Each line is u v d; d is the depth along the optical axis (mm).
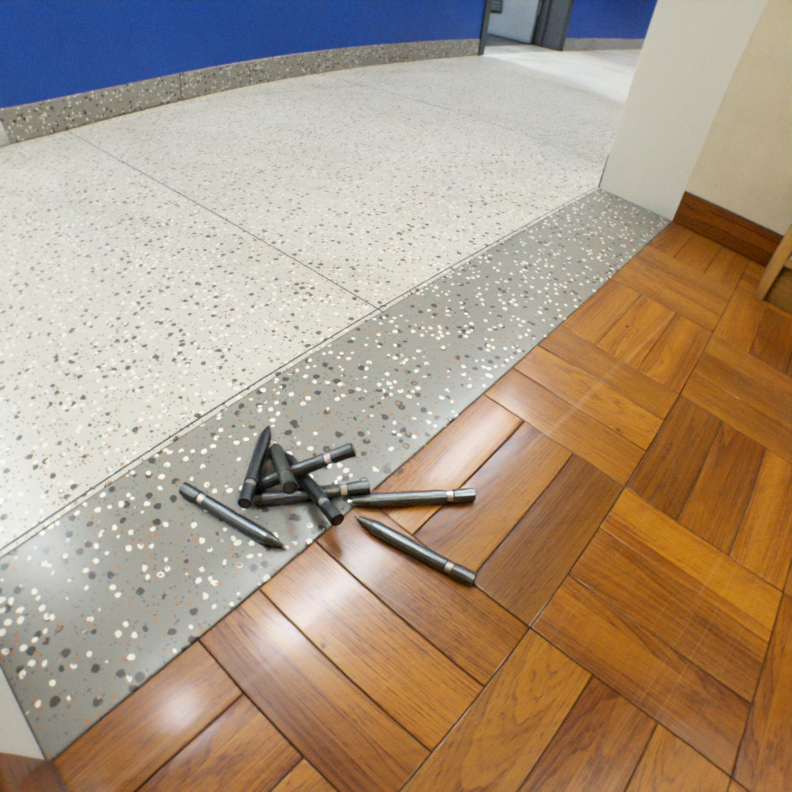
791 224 898
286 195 982
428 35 2146
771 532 511
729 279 927
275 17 1559
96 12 1164
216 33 1442
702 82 896
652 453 583
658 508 528
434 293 773
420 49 2156
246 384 606
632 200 1137
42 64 1137
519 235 938
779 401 675
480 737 359
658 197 1089
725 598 453
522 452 569
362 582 447
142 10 1242
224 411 574
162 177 1028
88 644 375
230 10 1429
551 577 464
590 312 779
